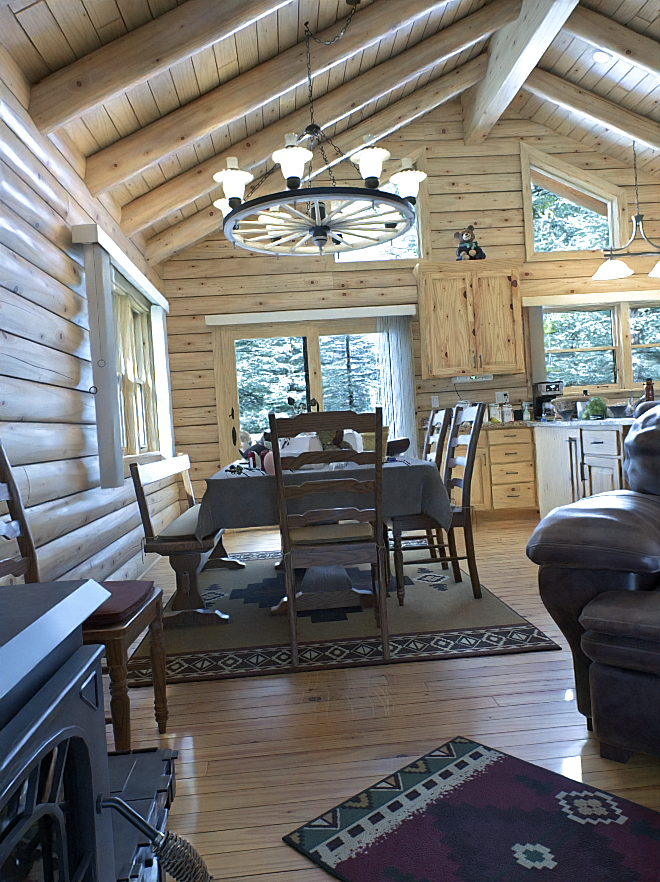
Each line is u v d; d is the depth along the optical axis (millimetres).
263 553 5277
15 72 2905
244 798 1772
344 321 6599
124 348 4725
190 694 2506
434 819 1613
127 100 3662
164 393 5384
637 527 1835
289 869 1475
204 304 6480
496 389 6707
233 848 1562
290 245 6532
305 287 6555
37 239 3032
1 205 2674
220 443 6480
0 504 2471
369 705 2304
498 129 6663
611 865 1413
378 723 2162
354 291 6590
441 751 1940
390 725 2142
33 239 2976
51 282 3197
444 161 6635
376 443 2668
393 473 3088
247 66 3998
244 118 4596
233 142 4844
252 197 5686
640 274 6799
